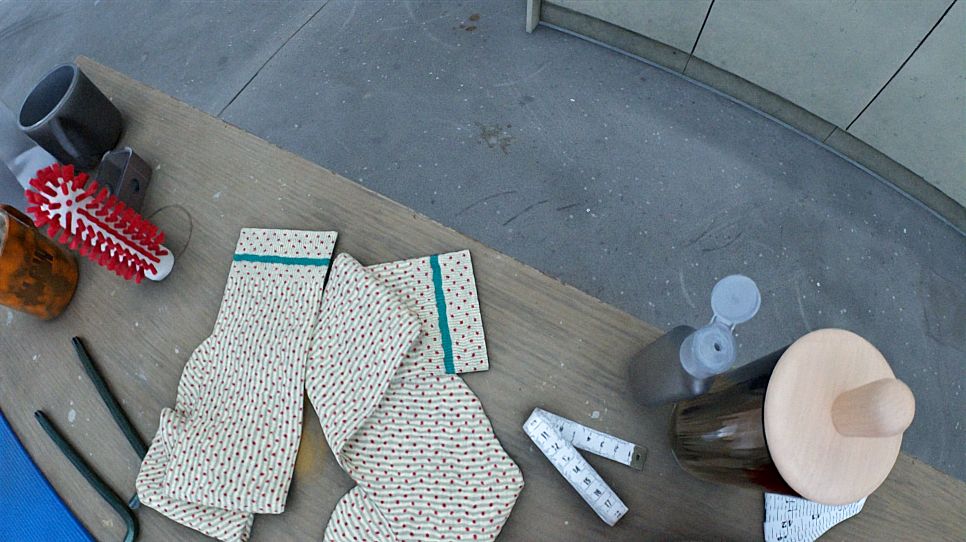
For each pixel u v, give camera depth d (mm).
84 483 286
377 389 296
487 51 1422
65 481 286
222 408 299
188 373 315
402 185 1239
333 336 321
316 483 290
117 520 276
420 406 305
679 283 1100
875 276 1073
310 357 313
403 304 318
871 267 1084
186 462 268
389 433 298
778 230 1141
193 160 401
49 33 1785
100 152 398
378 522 274
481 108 1329
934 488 252
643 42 1321
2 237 308
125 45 1619
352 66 1428
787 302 1064
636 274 1114
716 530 264
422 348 318
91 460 294
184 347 330
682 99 1321
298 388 303
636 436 293
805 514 257
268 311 334
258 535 275
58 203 232
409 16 1512
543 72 1376
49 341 335
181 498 260
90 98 365
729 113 1297
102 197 264
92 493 283
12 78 1674
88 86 363
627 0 1152
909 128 935
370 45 1463
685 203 1183
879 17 770
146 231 314
